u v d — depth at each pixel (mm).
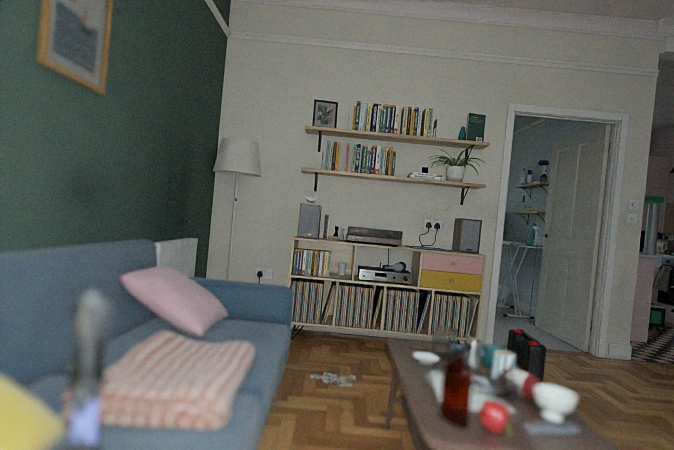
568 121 4835
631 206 3692
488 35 3689
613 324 3713
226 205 3717
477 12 3640
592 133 3991
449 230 3710
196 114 3120
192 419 1067
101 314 845
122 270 1796
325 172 3491
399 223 3711
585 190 4038
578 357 3640
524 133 6001
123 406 1049
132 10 2101
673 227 6306
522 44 3689
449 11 3650
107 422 1038
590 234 3882
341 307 3358
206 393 1075
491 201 3705
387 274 3368
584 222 4007
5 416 788
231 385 1217
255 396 1314
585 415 2441
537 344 2625
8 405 811
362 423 2095
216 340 1782
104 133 1957
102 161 1962
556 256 4429
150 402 1062
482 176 3703
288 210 3715
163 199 2678
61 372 1362
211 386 1117
